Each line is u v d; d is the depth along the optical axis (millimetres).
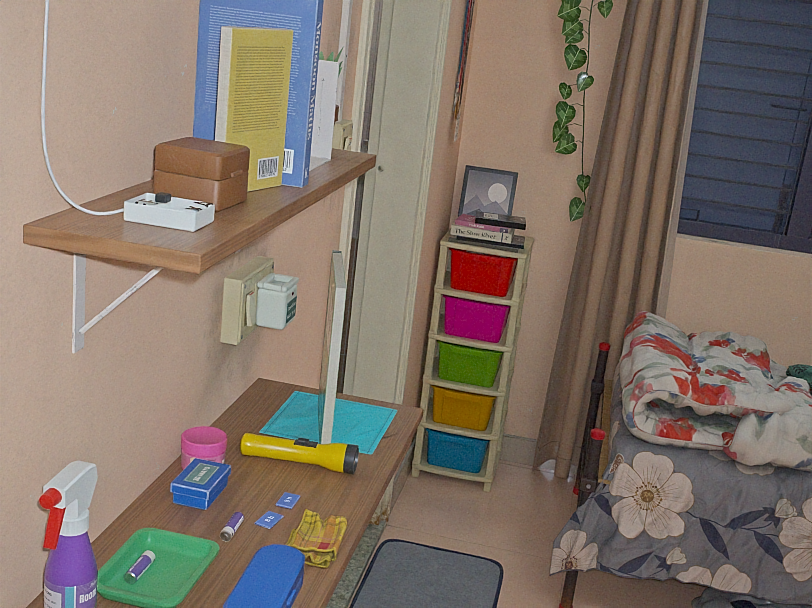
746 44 3325
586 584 3056
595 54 3356
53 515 948
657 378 2713
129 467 1233
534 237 3563
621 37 3299
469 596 2905
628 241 3355
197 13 1204
